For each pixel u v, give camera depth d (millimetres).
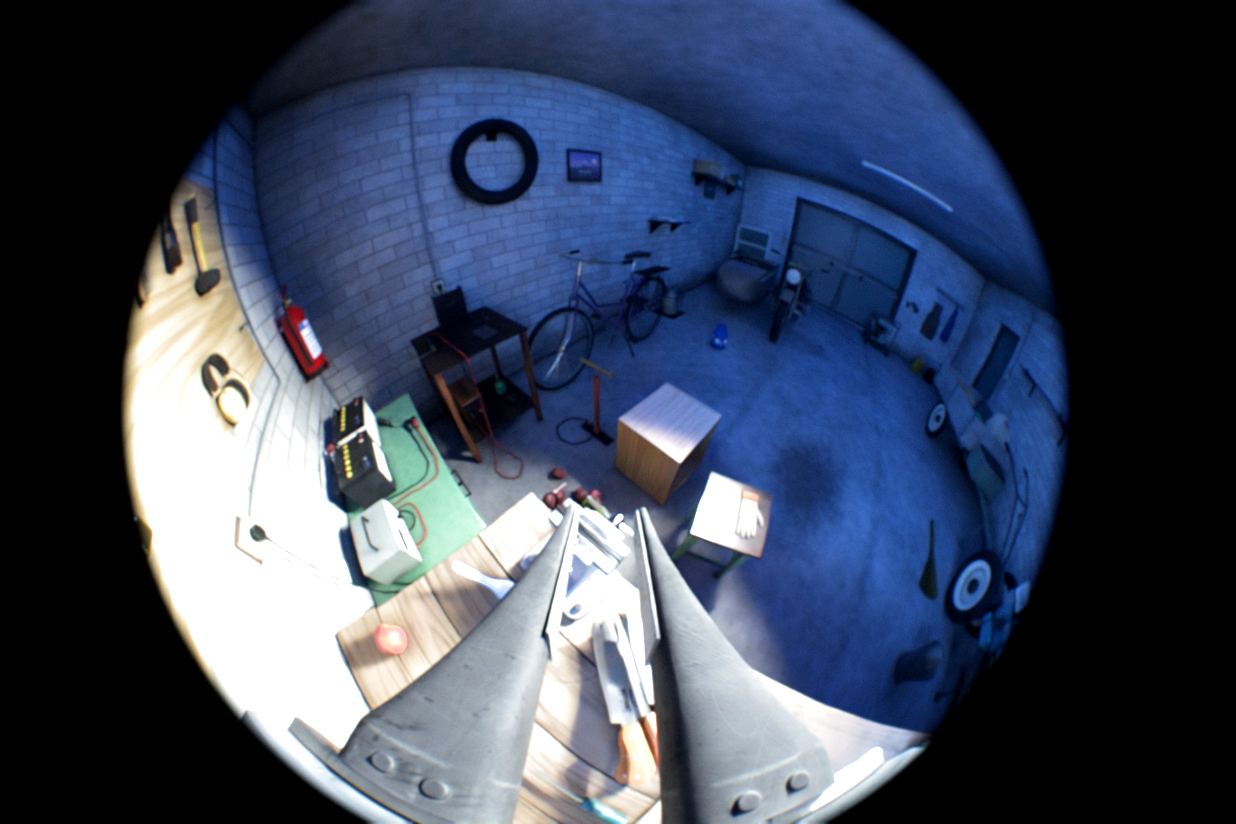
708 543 1285
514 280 1938
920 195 771
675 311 2473
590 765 168
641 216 2522
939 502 1018
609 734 222
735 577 1121
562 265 2191
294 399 682
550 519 433
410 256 1264
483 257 1647
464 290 1678
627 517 1431
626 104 1499
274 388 528
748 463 1659
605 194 2049
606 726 235
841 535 1159
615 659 324
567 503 454
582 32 464
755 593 1035
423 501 828
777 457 1676
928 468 1318
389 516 650
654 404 1461
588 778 142
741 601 1018
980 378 1168
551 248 2014
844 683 459
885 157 691
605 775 148
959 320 1591
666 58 694
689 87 1066
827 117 710
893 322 2764
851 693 382
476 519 798
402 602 375
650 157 2096
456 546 720
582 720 245
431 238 1301
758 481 1548
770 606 963
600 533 413
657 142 2016
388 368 1502
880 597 753
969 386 1147
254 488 260
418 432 1075
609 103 1411
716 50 484
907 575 755
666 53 634
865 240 2793
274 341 589
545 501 1411
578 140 1528
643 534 96
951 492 1016
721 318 3333
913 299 2388
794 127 1174
